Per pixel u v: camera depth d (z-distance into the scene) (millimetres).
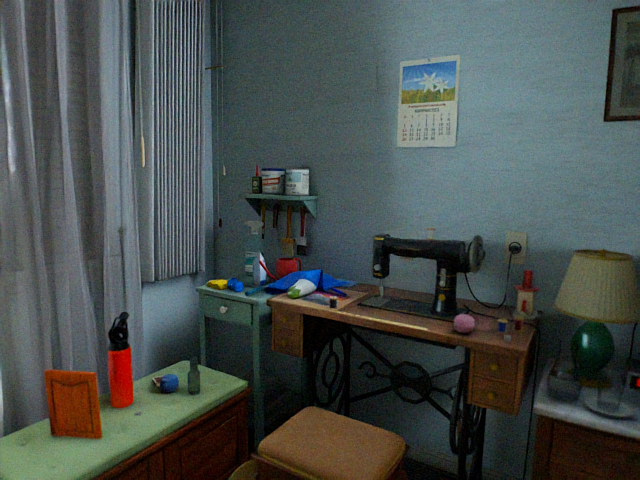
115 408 1430
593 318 1262
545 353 1604
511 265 1633
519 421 1679
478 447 1632
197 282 2361
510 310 1586
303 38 1991
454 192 1714
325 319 1786
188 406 1464
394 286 1894
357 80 1876
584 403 1240
